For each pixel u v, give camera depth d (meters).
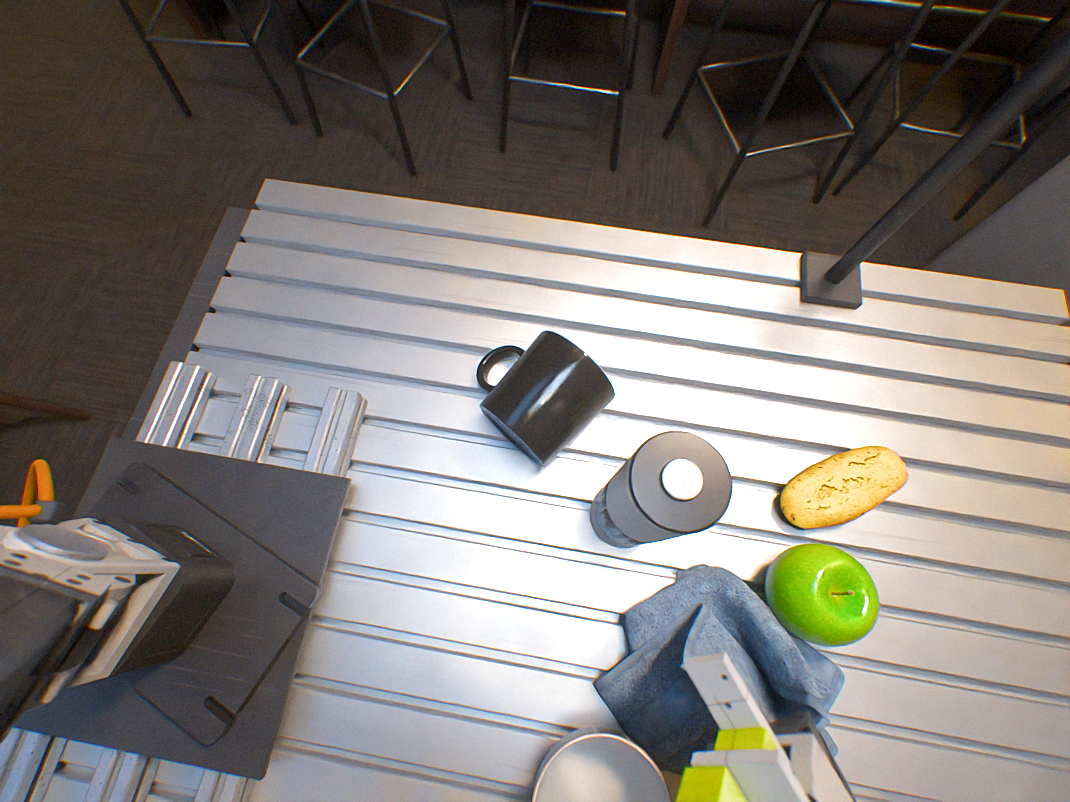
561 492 0.465
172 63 1.928
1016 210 1.259
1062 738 0.399
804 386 0.500
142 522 0.367
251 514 0.423
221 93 1.874
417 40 1.969
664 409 0.492
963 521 0.467
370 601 0.433
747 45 1.958
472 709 0.416
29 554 0.243
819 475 0.451
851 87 1.881
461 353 0.513
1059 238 1.212
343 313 0.529
